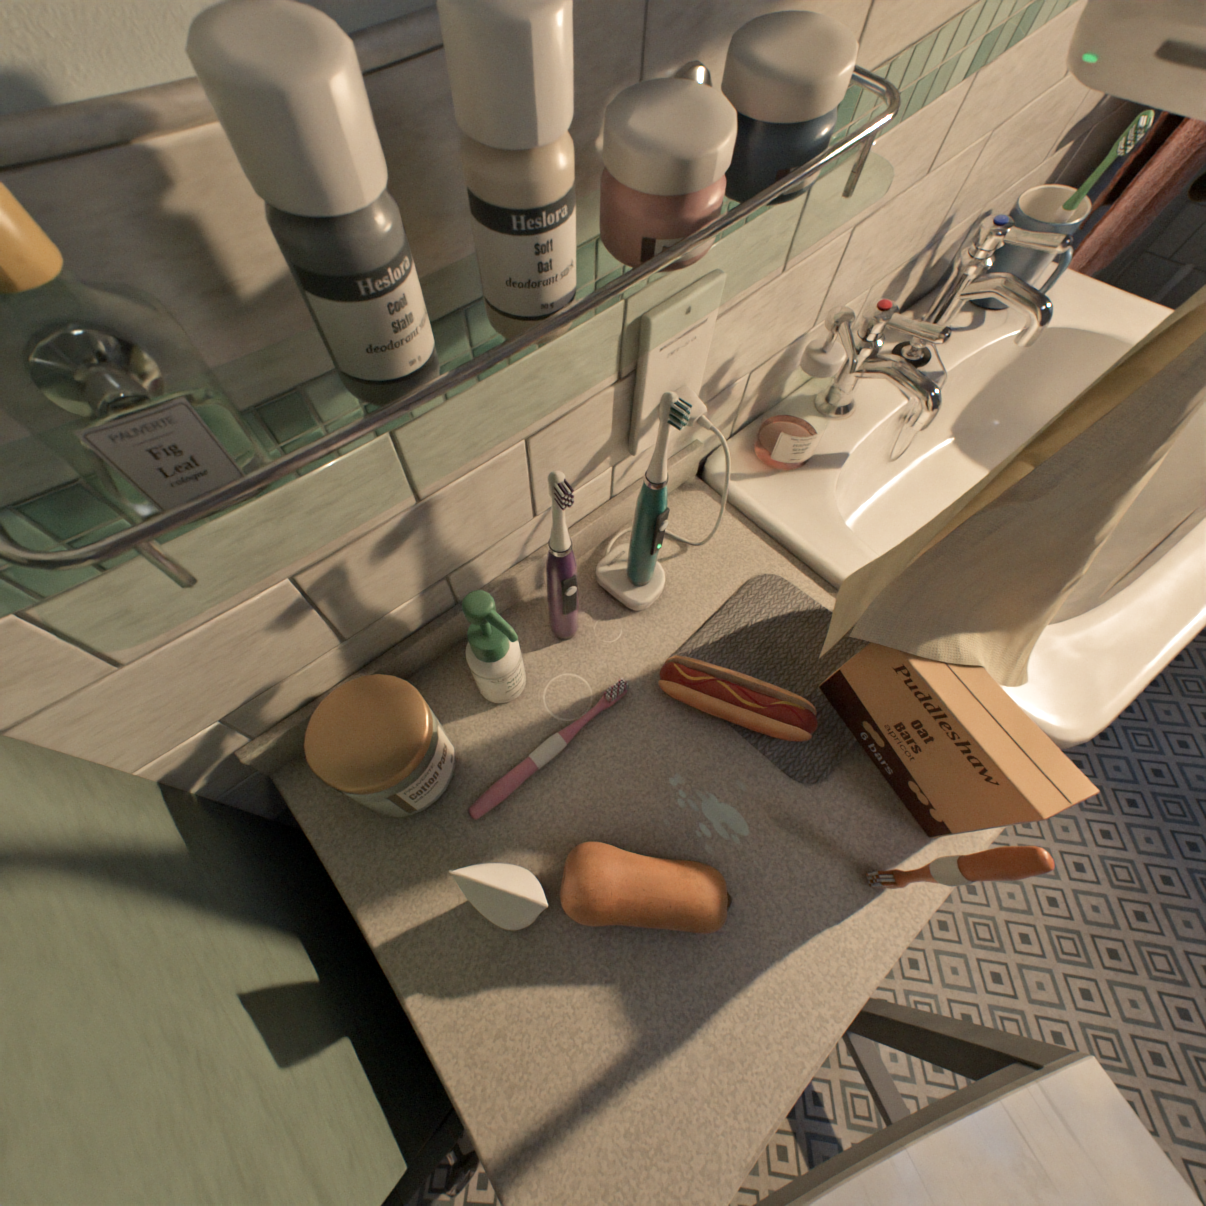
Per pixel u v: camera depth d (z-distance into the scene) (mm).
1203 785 1390
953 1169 559
